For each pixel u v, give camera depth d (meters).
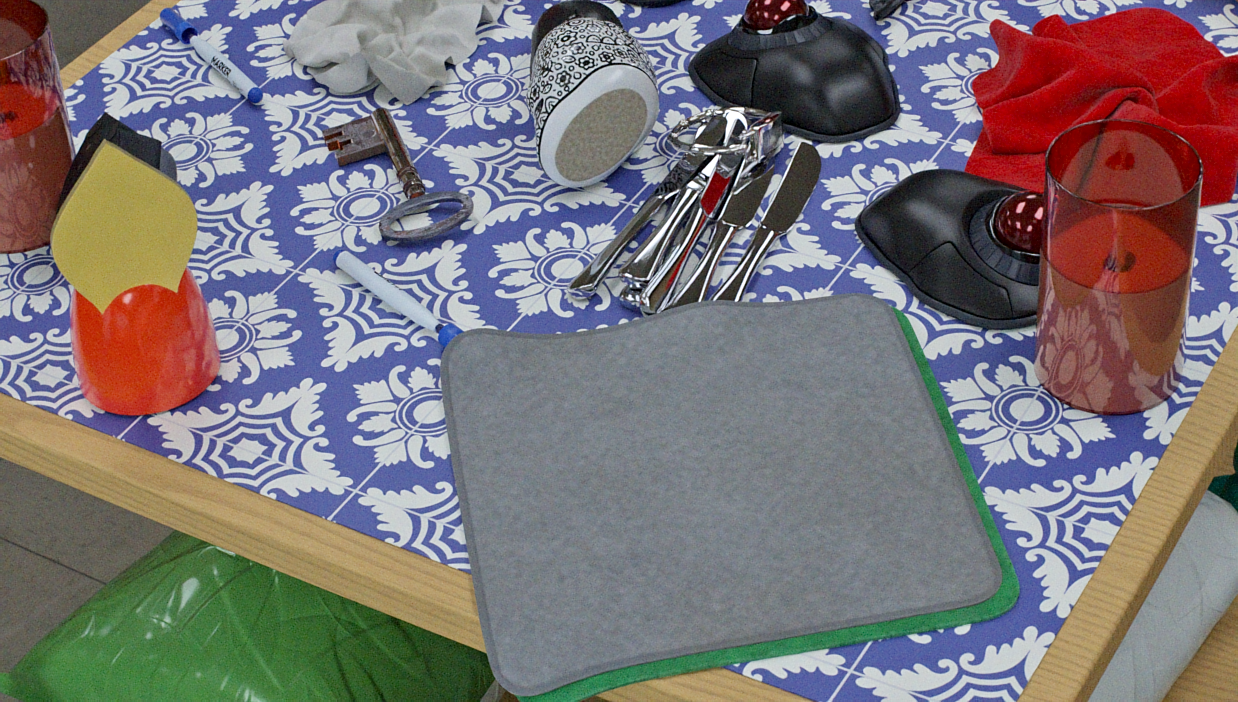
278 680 1.471
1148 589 1.126
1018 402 1.209
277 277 1.324
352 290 1.311
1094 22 1.481
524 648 1.098
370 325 1.286
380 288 1.294
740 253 1.317
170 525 1.204
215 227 1.364
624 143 1.354
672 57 1.476
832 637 1.087
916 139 1.394
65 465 1.225
